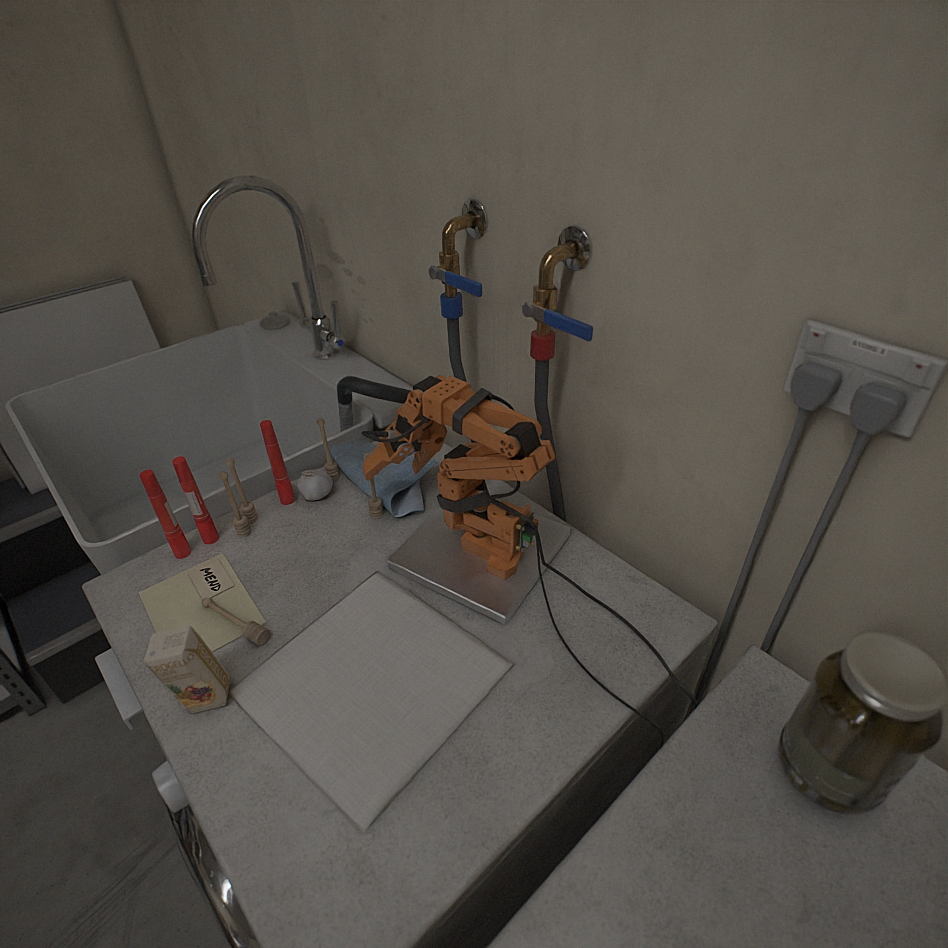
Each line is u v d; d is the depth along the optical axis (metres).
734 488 0.702
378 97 0.874
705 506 0.746
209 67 1.220
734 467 0.690
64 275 1.606
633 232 0.656
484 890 0.547
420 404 0.694
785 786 0.564
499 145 0.744
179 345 1.321
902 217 0.472
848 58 0.455
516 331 0.869
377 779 0.569
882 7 0.428
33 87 1.402
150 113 1.570
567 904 0.495
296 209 1.073
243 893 0.507
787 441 0.627
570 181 0.689
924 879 0.502
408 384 1.156
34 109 1.420
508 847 0.537
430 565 0.775
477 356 0.964
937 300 0.478
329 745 0.600
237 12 1.055
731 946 0.470
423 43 0.765
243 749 0.606
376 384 1.005
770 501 0.642
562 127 0.666
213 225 1.578
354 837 0.539
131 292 1.675
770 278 0.568
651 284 0.668
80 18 1.403
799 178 0.514
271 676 0.665
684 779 0.571
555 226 0.733
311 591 0.766
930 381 0.498
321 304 1.194
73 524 0.864
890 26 0.430
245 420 1.498
